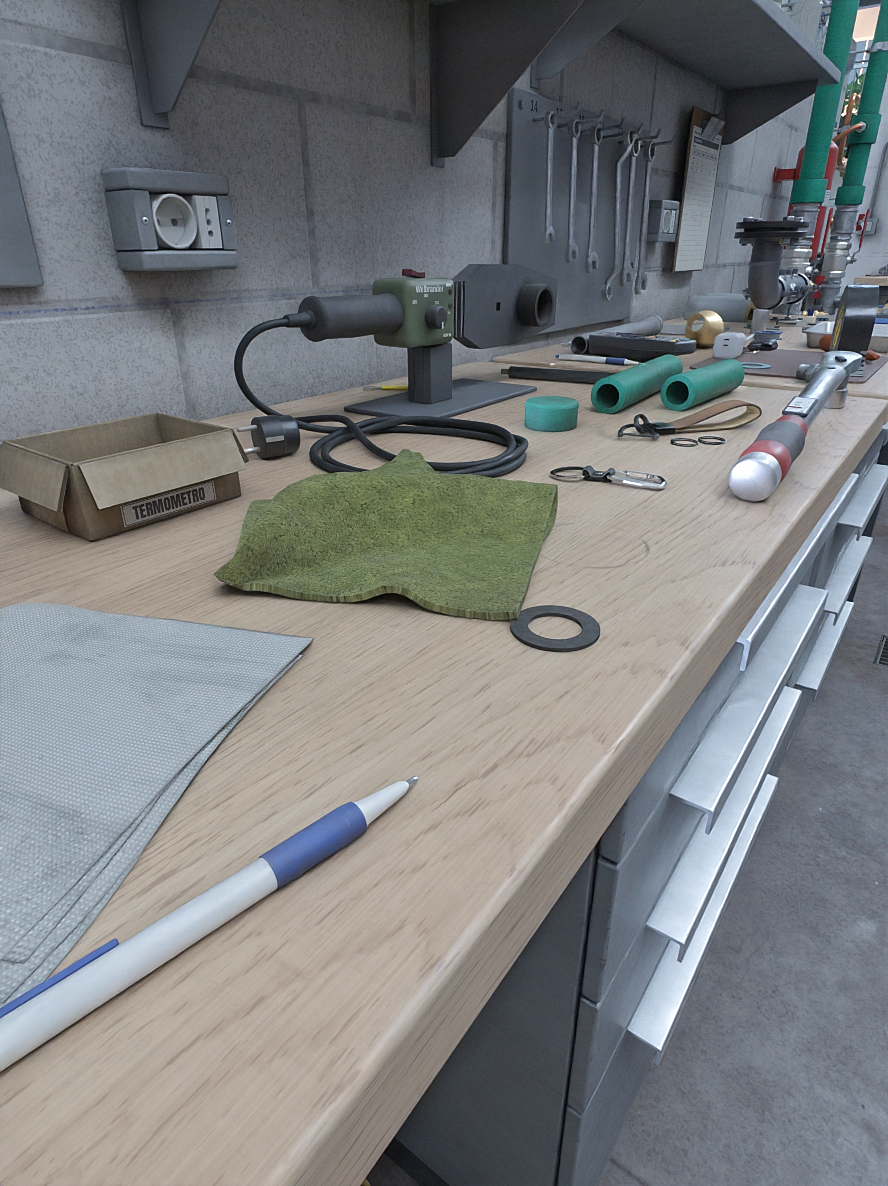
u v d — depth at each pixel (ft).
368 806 0.719
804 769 5.087
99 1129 0.478
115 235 2.085
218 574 1.187
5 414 1.985
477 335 2.792
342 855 0.694
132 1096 0.497
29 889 0.640
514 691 0.951
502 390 2.884
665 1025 2.185
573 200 3.885
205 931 0.601
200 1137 0.474
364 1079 0.511
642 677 0.980
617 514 1.583
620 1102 2.474
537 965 1.793
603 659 1.023
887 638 6.825
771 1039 3.352
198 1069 0.513
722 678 1.950
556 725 0.882
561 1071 1.899
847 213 7.889
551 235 3.787
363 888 0.658
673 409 2.602
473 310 2.727
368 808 0.717
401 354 3.293
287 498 1.317
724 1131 3.003
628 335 3.904
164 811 0.739
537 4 2.674
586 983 1.712
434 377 2.604
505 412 2.586
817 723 5.581
